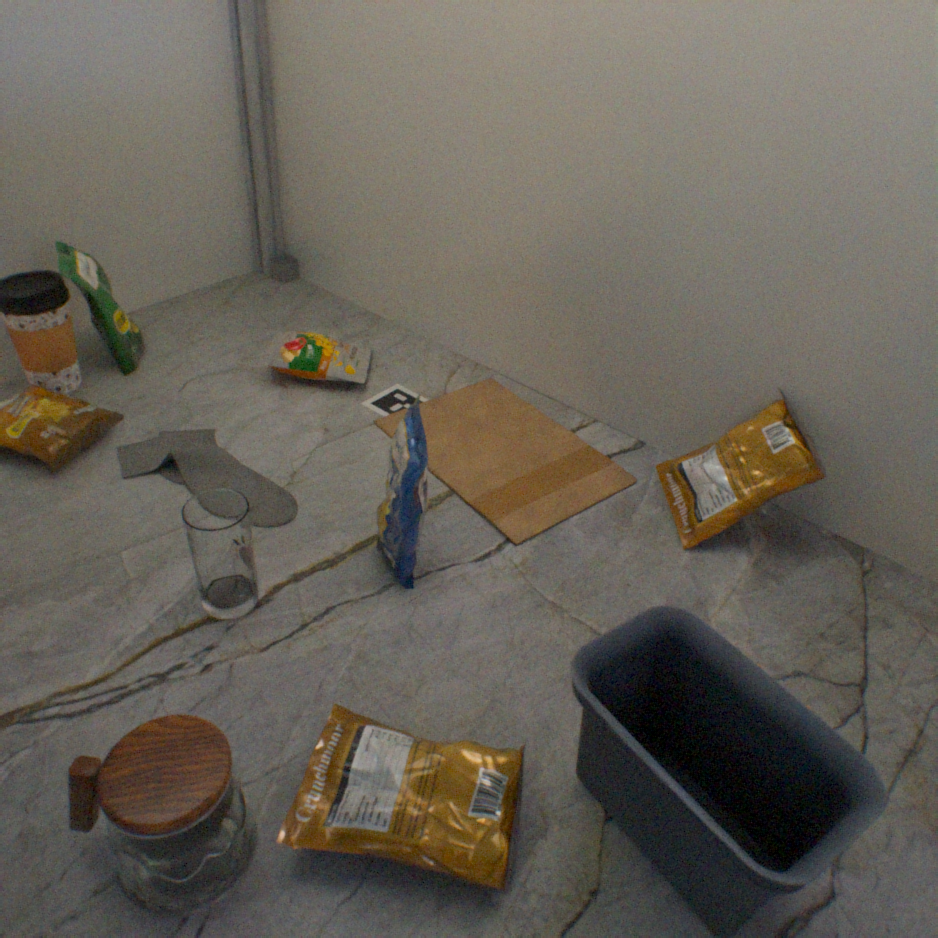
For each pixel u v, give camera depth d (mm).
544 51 933
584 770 656
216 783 526
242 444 1024
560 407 1145
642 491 1001
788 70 775
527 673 763
